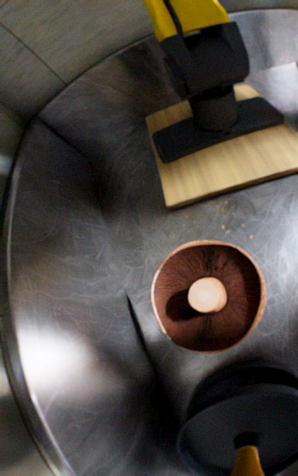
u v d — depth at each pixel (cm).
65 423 6.5
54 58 16.0
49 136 23.5
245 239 18.1
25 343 8.2
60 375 8.9
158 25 7.7
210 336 15.2
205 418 9.8
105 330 15.5
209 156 21.4
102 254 22.3
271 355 13.4
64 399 7.8
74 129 27.1
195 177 21.4
